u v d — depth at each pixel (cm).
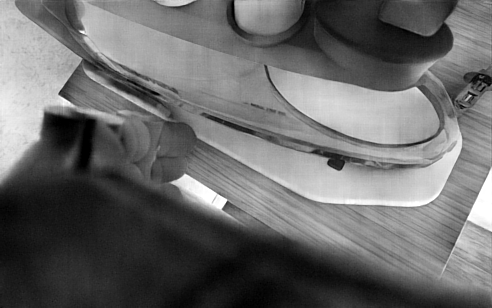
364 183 18.4
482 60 20.6
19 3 18.2
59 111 5.5
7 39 21.0
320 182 18.9
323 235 19.5
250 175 21.4
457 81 20.5
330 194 18.6
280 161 19.7
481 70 18.9
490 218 82.9
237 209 110.6
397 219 19.0
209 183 21.8
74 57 26.5
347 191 18.4
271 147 20.0
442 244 18.1
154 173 11.0
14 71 22.5
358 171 18.6
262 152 20.0
